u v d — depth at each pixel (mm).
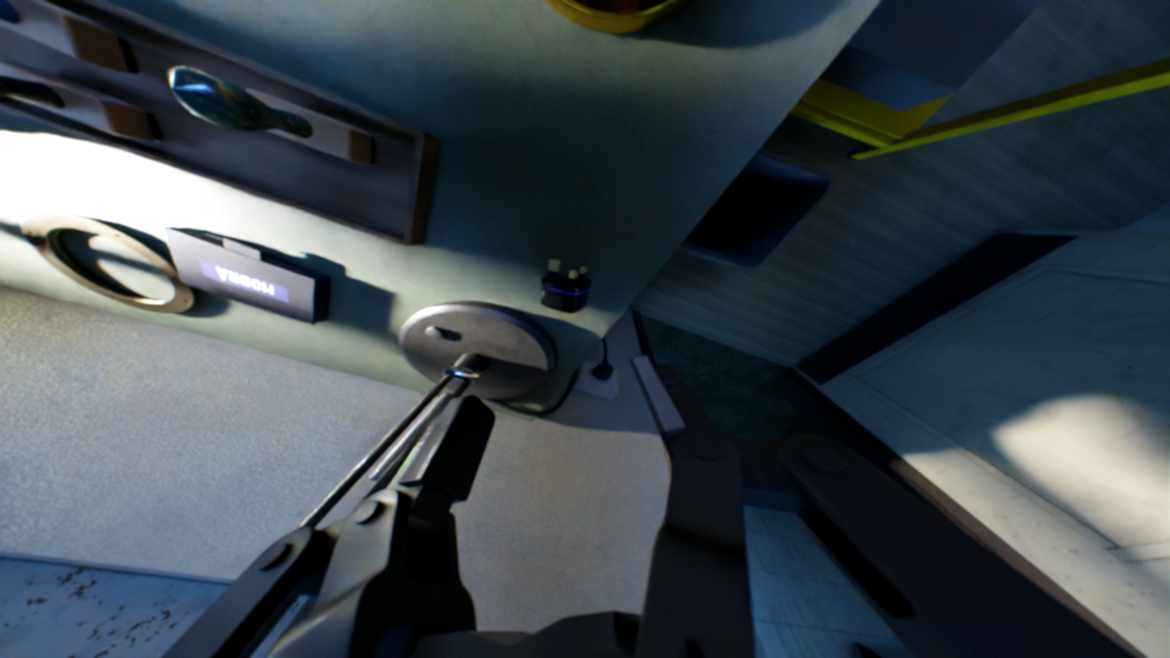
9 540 152
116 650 152
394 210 197
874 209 792
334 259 230
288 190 192
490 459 300
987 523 574
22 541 153
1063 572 483
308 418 268
